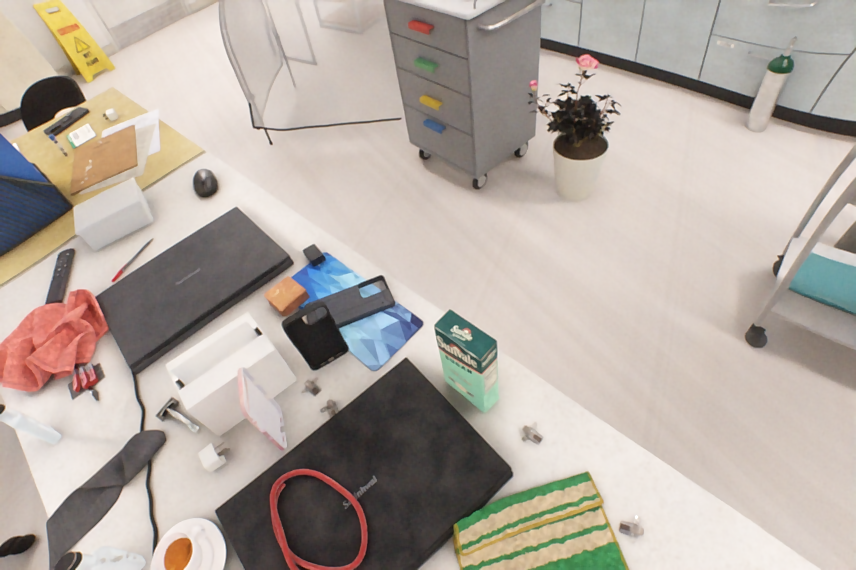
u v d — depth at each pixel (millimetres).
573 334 1841
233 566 665
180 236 1155
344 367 852
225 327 810
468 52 1852
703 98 2706
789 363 1634
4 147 1128
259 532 665
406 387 778
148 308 976
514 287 2025
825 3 2073
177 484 756
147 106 3653
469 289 2052
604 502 645
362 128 2994
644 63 2814
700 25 2439
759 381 1612
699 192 2230
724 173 2288
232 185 1260
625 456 690
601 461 690
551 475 688
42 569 1552
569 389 1702
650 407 1619
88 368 921
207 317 953
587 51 3096
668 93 2779
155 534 701
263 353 764
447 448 705
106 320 971
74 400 888
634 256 2042
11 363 907
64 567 574
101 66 4241
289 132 3083
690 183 2276
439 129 2259
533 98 2300
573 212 2261
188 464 776
